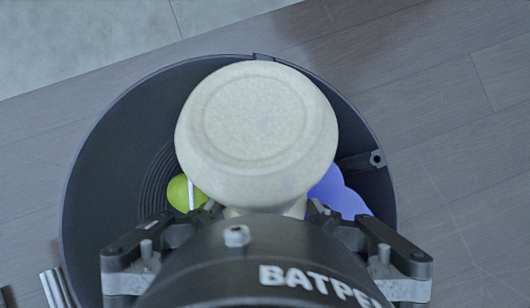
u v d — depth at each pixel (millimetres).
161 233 142
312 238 69
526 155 519
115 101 319
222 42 499
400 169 503
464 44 526
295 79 120
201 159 104
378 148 320
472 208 506
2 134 466
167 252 153
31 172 465
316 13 513
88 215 339
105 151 344
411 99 513
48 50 1330
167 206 455
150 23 1368
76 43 1340
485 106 521
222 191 105
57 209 464
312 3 514
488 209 508
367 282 60
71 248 312
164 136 412
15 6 1335
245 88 122
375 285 64
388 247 117
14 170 464
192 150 107
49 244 459
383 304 53
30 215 461
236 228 63
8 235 457
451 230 501
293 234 68
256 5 1406
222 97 120
